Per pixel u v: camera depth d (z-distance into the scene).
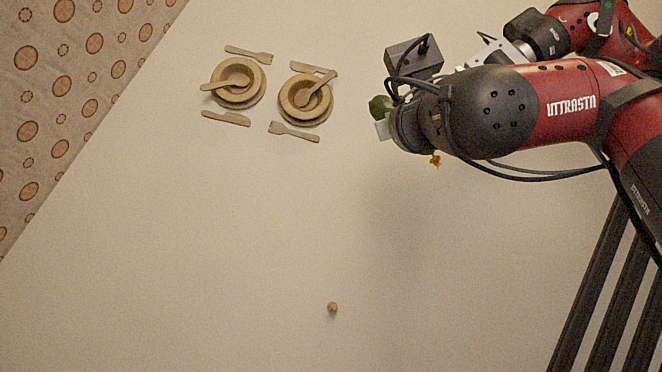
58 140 0.911
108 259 0.935
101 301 0.914
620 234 0.933
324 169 0.990
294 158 0.995
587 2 0.708
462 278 0.937
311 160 0.995
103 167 0.984
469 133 0.398
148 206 0.964
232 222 0.958
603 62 0.415
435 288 0.931
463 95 0.397
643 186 0.366
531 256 0.950
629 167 0.382
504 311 0.921
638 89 0.383
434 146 0.516
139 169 0.984
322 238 0.953
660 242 0.356
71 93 0.879
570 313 0.915
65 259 0.934
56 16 0.756
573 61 0.416
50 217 0.955
